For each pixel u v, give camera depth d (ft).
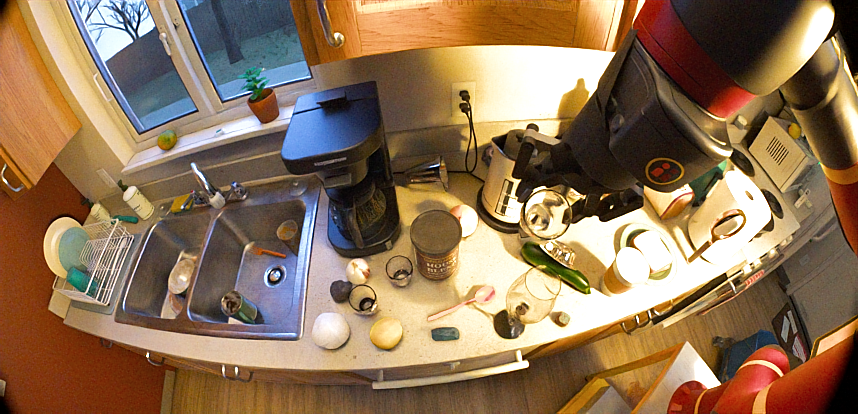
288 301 2.599
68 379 1.498
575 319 1.741
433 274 1.944
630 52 0.381
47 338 1.385
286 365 1.673
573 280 1.834
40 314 1.382
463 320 1.840
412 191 2.635
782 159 2.001
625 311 1.705
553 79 2.385
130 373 2.809
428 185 2.462
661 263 1.779
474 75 2.333
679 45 0.271
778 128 1.987
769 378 0.565
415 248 1.818
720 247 1.593
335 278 2.112
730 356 2.670
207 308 2.191
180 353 1.663
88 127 1.841
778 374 0.534
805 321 2.348
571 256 1.813
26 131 0.951
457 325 1.821
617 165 0.534
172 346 1.694
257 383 3.985
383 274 2.114
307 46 1.083
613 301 1.774
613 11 0.993
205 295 2.210
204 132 2.546
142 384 2.981
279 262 2.901
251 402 3.742
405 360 1.690
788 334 2.573
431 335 1.790
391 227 2.218
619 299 1.775
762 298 3.503
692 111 0.291
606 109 0.484
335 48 1.057
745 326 3.299
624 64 0.403
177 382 3.790
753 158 2.660
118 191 2.678
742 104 0.252
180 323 1.833
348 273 1.986
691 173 0.341
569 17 0.992
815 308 2.082
